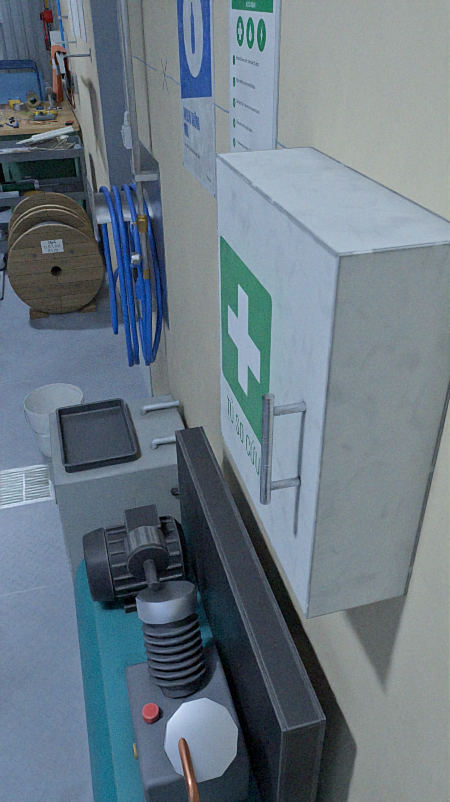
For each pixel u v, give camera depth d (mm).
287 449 702
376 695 908
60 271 4111
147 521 1478
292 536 735
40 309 4159
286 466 715
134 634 1487
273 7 869
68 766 1766
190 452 1480
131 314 2329
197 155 1436
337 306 518
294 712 948
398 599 788
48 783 1729
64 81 4942
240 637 1131
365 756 992
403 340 555
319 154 787
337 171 714
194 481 1393
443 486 644
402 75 600
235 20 1033
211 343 1627
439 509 659
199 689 1207
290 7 825
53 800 1693
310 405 608
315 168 727
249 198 693
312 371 589
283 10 849
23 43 7449
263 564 1452
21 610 2211
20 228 4174
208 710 993
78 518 1978
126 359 3692
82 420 2158
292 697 968
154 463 1963
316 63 776
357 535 679
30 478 2807
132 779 1215
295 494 699
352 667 986
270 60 911
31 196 4495
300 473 670
